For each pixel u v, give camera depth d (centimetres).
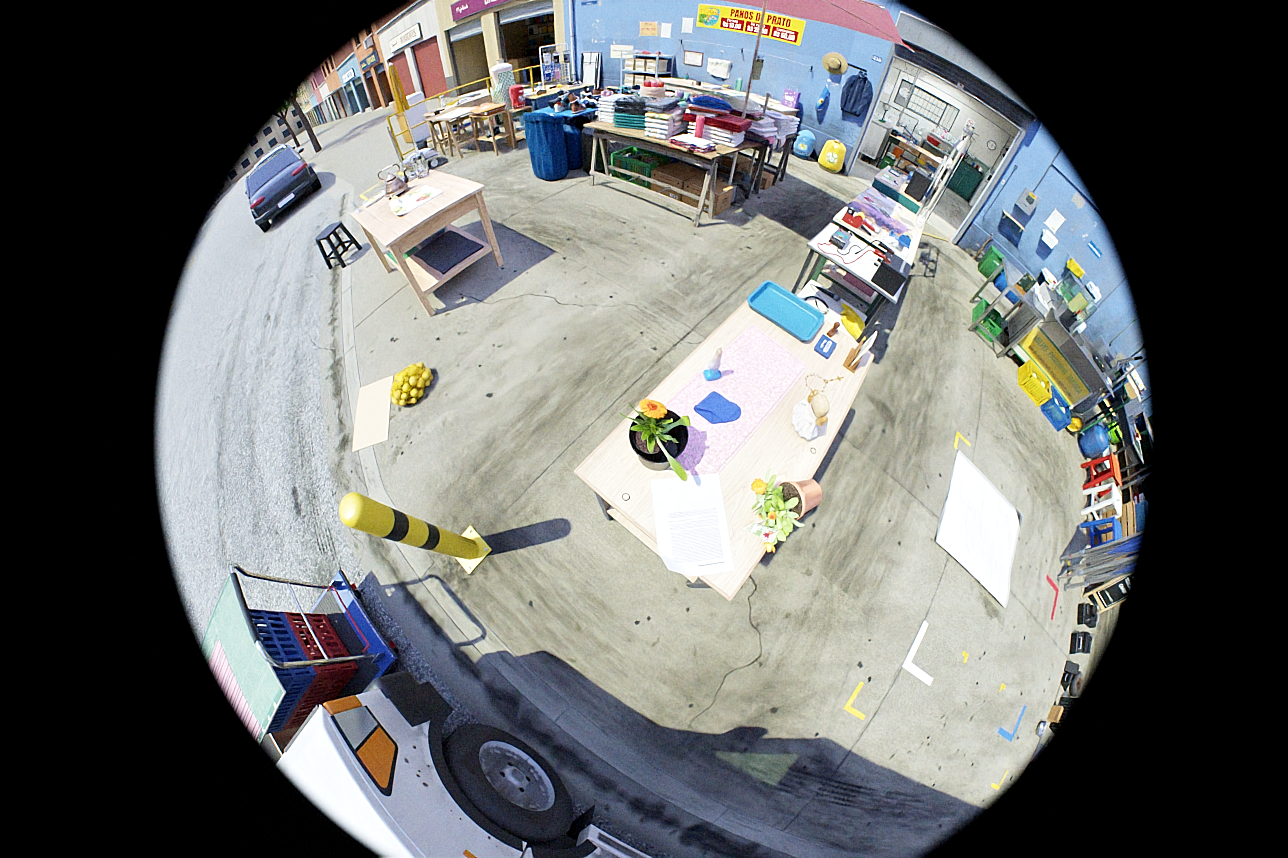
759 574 159.2
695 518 98.4
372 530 82.2
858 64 240.6
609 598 151.8
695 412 112.7
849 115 317.1
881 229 177.5
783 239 281.0
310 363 201.7
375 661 107.4
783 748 119.8
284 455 166.5
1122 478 197.0
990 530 169.2
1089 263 181.0
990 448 198.4
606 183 313.2
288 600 126.1
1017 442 203.4
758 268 256.6
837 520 172.0
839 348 130.0
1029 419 216.7
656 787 110.7
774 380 120.0
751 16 253.4
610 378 202.6
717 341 126.6
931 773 100.3
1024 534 167.5
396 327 217.1
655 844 93.8
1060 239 203.9
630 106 222.3
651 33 349.3
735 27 282.4
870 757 112.7
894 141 390.1
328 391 190.9
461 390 195.0
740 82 360.2
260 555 133.4
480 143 400.4
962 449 196.1
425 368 193.1
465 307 225.4
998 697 116.1
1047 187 175.0
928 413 207.0
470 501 167.0
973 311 272.0
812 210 317.8
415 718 76.7
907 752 110.7
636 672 137.3
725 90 370.6
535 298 229.7
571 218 278.1
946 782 94.3
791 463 107.1
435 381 197.2
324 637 107.7
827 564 161.7
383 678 81.2
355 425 180.1
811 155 411.2
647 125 217.4
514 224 274.3
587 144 285.8
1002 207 252.1
